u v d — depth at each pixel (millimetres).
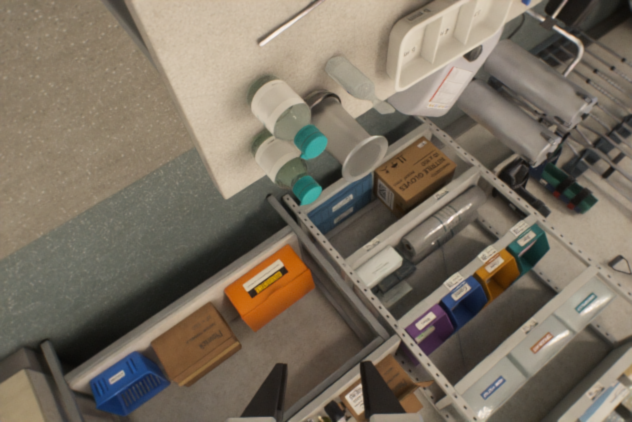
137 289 2035
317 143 418
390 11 499
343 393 1805
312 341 2300
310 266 2502
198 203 1868
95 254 1698
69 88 1183
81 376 1810
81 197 1464
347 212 2464
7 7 972
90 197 1488
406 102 1715
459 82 1739
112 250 1742
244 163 529
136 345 1885
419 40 569
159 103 1394
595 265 1983
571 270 2408
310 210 2230
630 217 2540
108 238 1680
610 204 2587
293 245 2151
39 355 1899
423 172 2321
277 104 424
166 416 2163
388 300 2250
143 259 1905
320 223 2344
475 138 2868
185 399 2196
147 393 2076
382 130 2411
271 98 428
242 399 2182
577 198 2477
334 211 2350
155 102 1382
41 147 1252
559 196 2557
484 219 2532
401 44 505
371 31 503
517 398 2118
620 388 1766
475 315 2218
